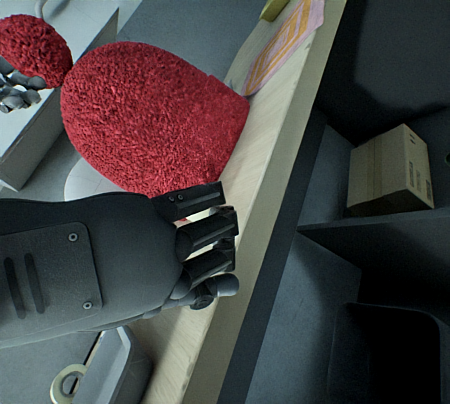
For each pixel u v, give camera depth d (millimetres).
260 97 365
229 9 935
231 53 907
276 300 826
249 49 694
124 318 103
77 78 320
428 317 592
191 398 178
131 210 98
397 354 821
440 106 807
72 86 320
